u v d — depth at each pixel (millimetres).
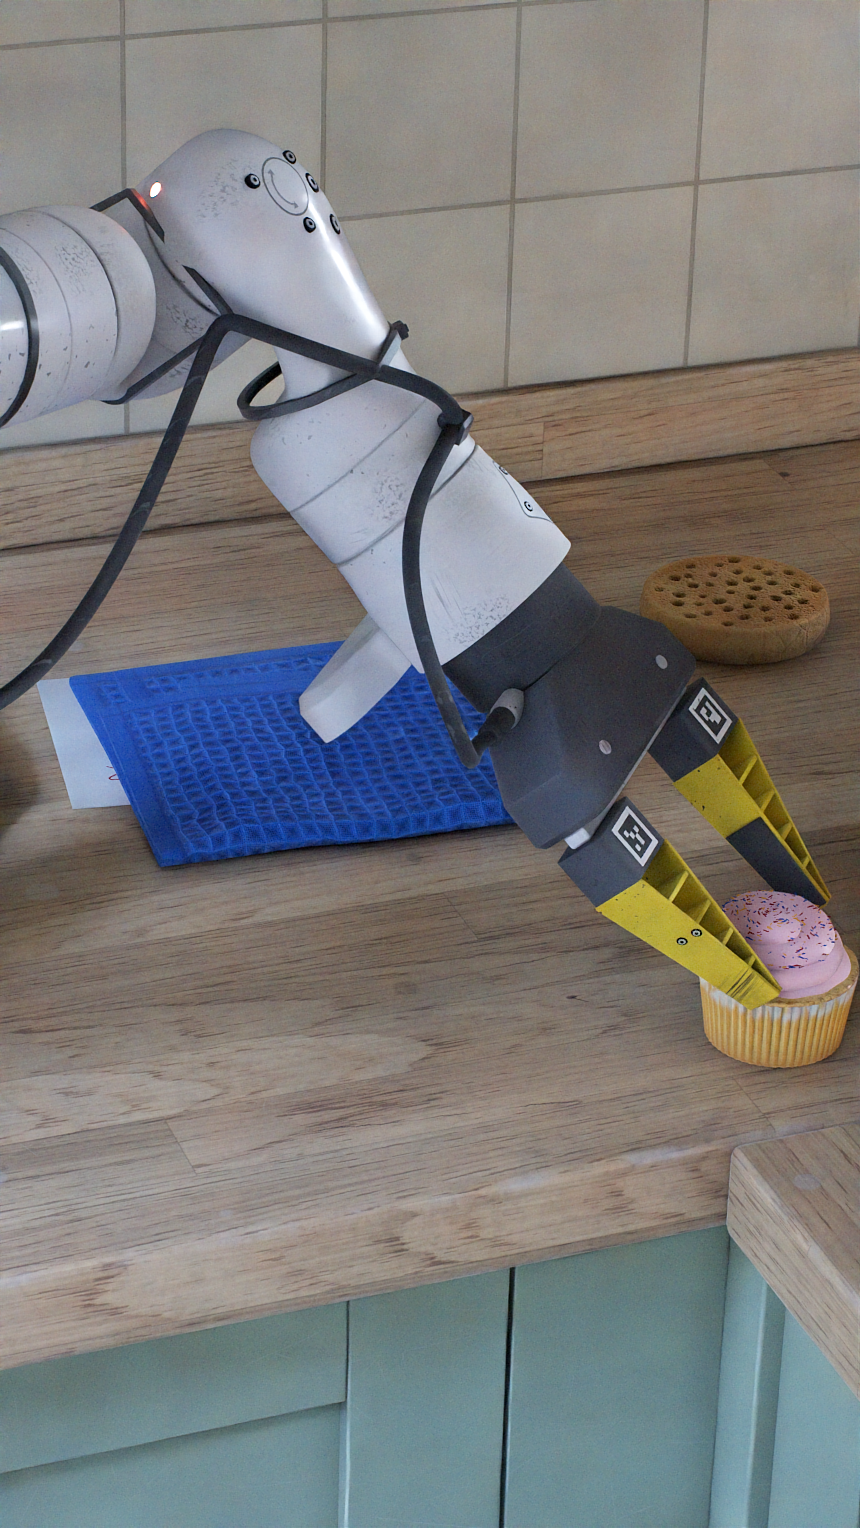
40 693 1729
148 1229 1354
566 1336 1469
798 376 1989
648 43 1880
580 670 1420
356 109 1839
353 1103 1431
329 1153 1401
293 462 1394
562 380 1946
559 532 1425
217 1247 1352
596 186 1904
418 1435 1464
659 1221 1420
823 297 1981
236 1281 1361
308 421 1385
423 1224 1380
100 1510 1434
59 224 1313
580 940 1544
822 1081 1453
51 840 1607
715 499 1946
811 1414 1453
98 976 1509
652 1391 1497
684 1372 1499
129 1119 1417
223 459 1889
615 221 1917
